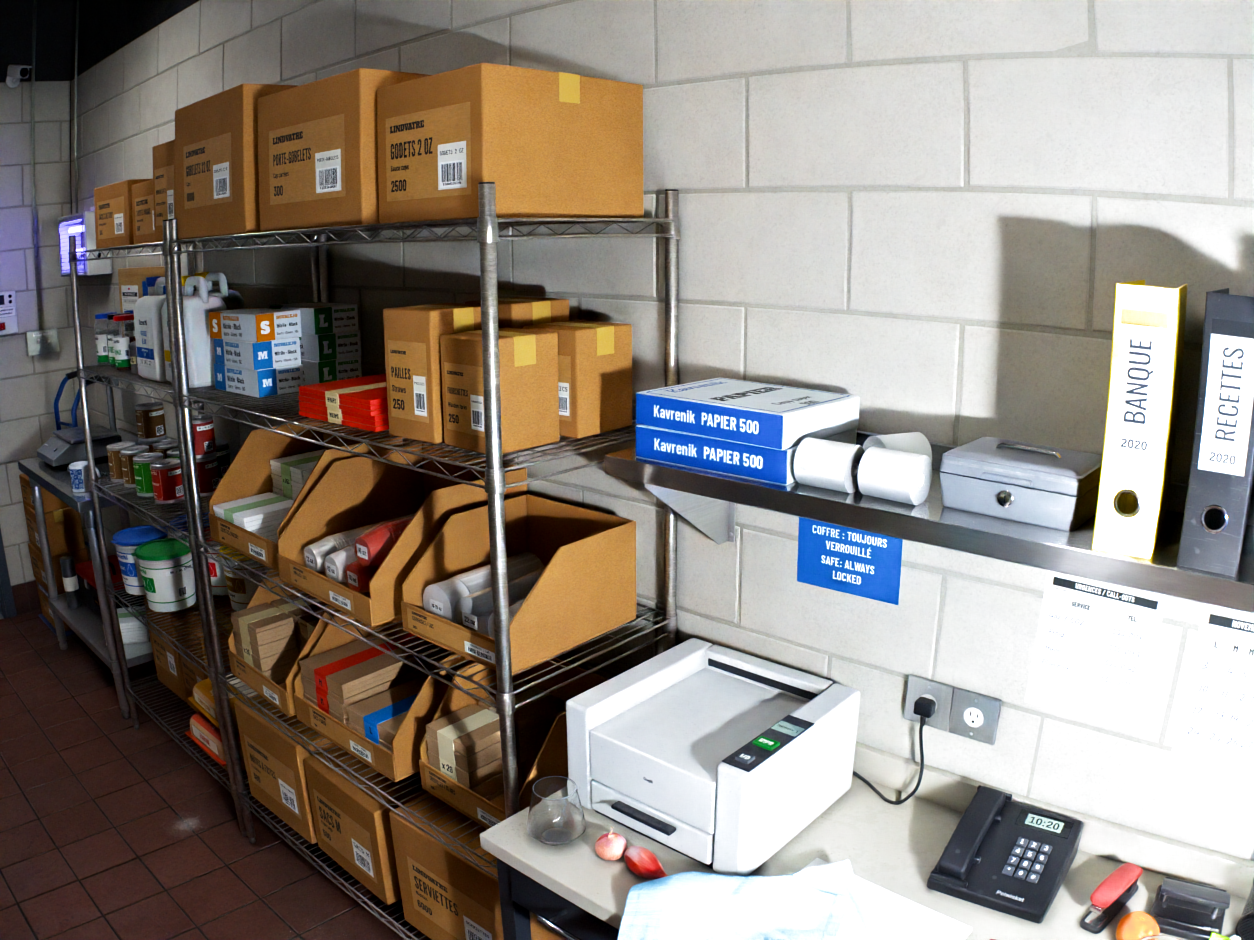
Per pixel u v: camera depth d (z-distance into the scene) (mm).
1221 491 946
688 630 1871
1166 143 1127
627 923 1257
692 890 1269
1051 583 1357
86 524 3016
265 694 2272
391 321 1654
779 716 1534
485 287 1392
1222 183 1086
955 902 1271
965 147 1331
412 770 1969
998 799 1371
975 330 1376
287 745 2242
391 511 2260
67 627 3926
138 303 2467
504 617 1514
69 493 3049
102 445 3533
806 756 1427
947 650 1500
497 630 1520
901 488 1240
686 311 1735
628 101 1595
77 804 2634
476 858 1793
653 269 1768
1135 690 1285
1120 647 1294
